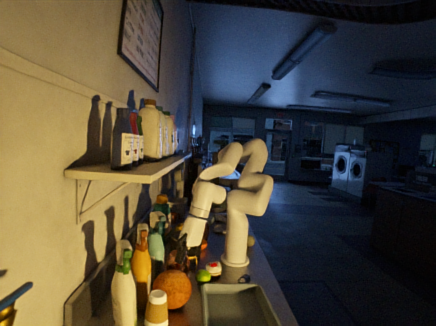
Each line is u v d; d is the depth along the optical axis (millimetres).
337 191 7836
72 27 512
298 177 10203
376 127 10080
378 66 4029
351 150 7257
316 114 9997
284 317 710
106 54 717
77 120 589
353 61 3991
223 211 2394
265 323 678
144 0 1003
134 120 684
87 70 613
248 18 2954
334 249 3472
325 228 4432
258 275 965
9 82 360
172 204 1584
